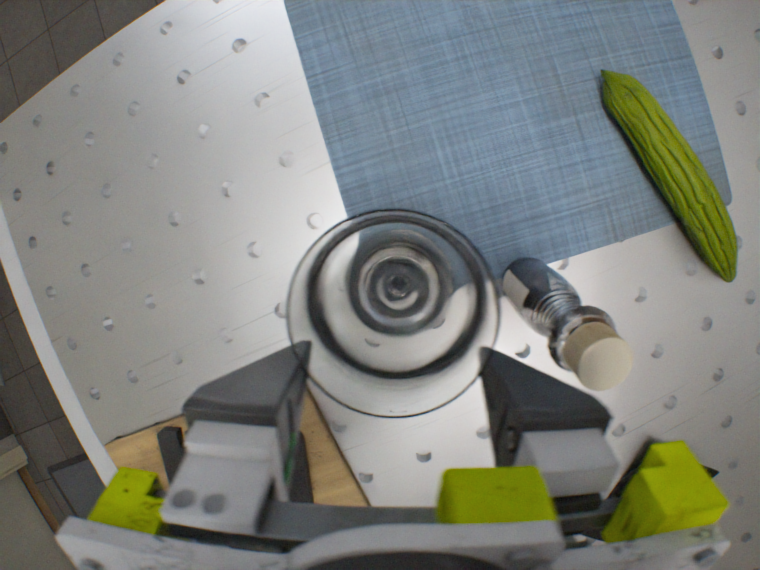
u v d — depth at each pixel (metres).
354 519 0.086
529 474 0.083
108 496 0.089
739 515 0.307
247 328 0.311
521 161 0.287
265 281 0.306
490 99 0.284
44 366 0.329
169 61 0.294
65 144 0.305
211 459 0.094
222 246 0.306
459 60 0.283
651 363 0.298
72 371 0.324
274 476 0.098
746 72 0.270
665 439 0.303
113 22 1.019
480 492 0.079
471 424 0.309
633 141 0.266
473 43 0.281
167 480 0.318
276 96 0.293
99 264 0.313
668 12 0.269
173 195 0.304
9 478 1.143
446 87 0.285
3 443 1.123
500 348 0.302
